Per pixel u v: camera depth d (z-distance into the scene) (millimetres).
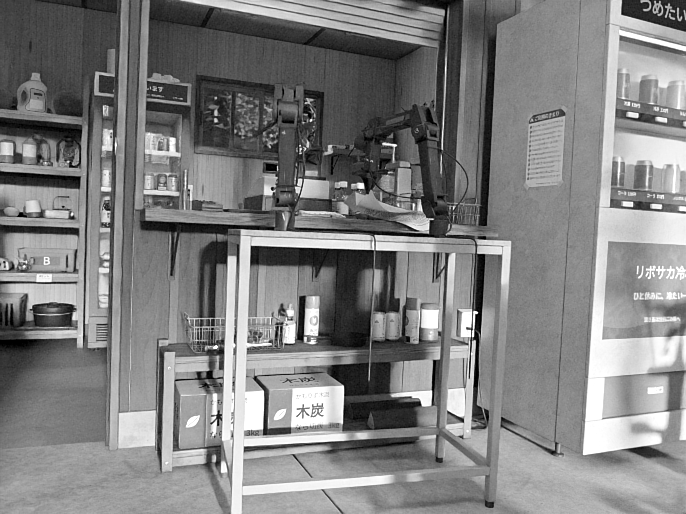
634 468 2206
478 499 1894
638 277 2173
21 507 1699
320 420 2228
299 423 2196
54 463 2024
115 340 2151
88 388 2966
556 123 2286
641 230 2165
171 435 1995
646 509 1862
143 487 1874
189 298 2261
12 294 4070
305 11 2538
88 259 4317
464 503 1861
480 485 2003
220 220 2005
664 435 2280
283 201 1796
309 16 2555
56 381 3066
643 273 2182
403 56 5109
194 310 2271
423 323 2473
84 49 4222
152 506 1749
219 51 4593
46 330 3842
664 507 1881
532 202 2407
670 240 2228
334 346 2302
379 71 5130
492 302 2637
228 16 4287
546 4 2350
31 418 2473
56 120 3776
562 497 1931
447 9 2776
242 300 1586
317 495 1876
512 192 2526
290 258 2408
